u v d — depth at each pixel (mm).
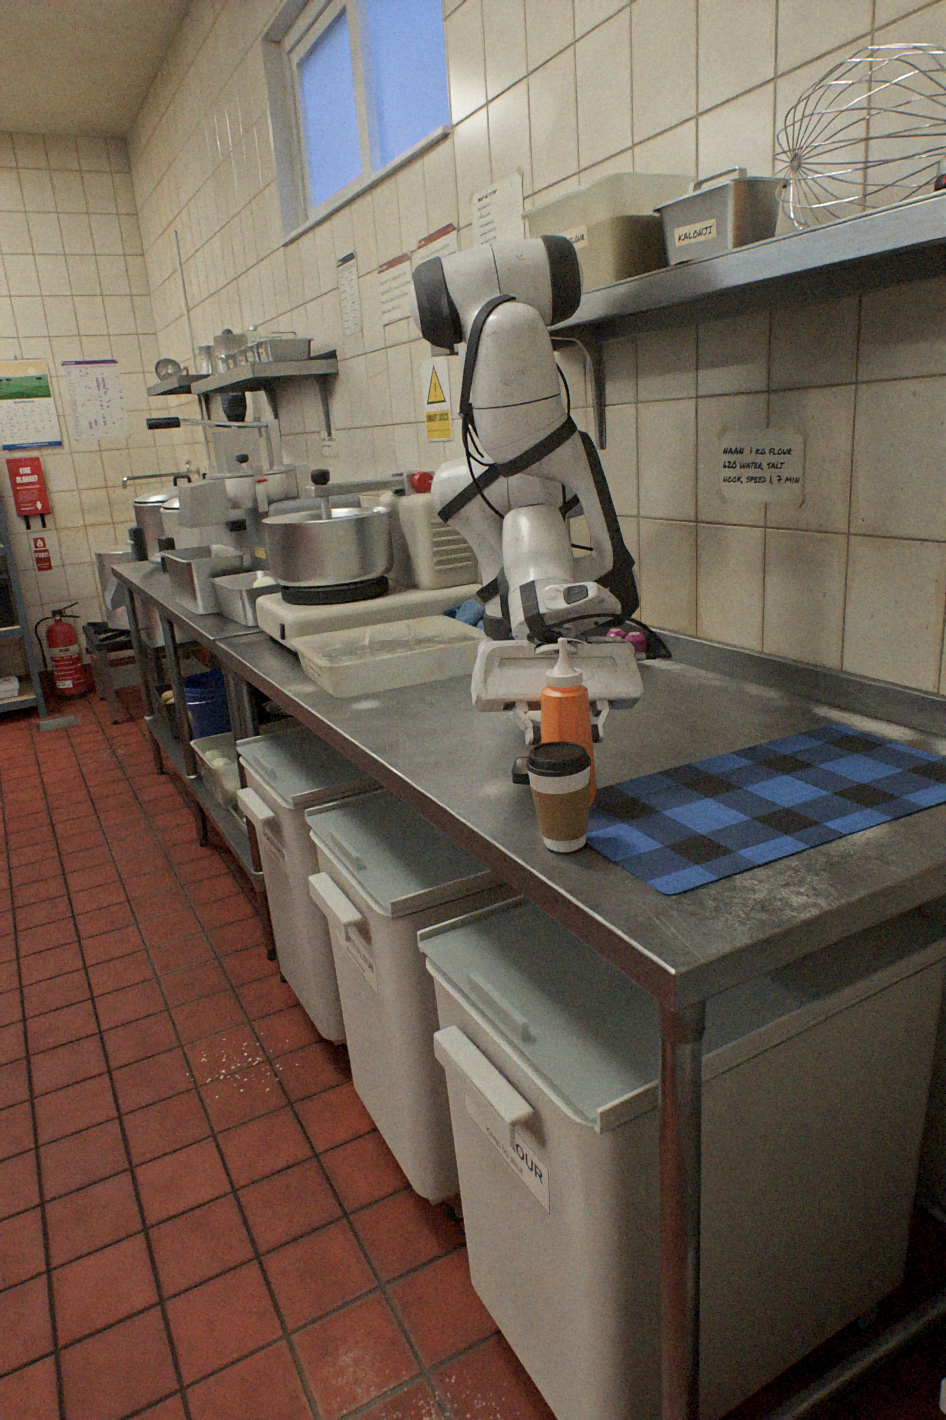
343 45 2549
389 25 2300
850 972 1085
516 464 1098
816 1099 1066
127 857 3098
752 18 1241
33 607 5112
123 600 3966
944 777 1040
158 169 4314
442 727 1359
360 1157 1734
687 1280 868
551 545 1097
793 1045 1017
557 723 995
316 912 1808
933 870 857
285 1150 1765
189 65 3559
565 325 1294
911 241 816
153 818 3404
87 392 4995
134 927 2636
